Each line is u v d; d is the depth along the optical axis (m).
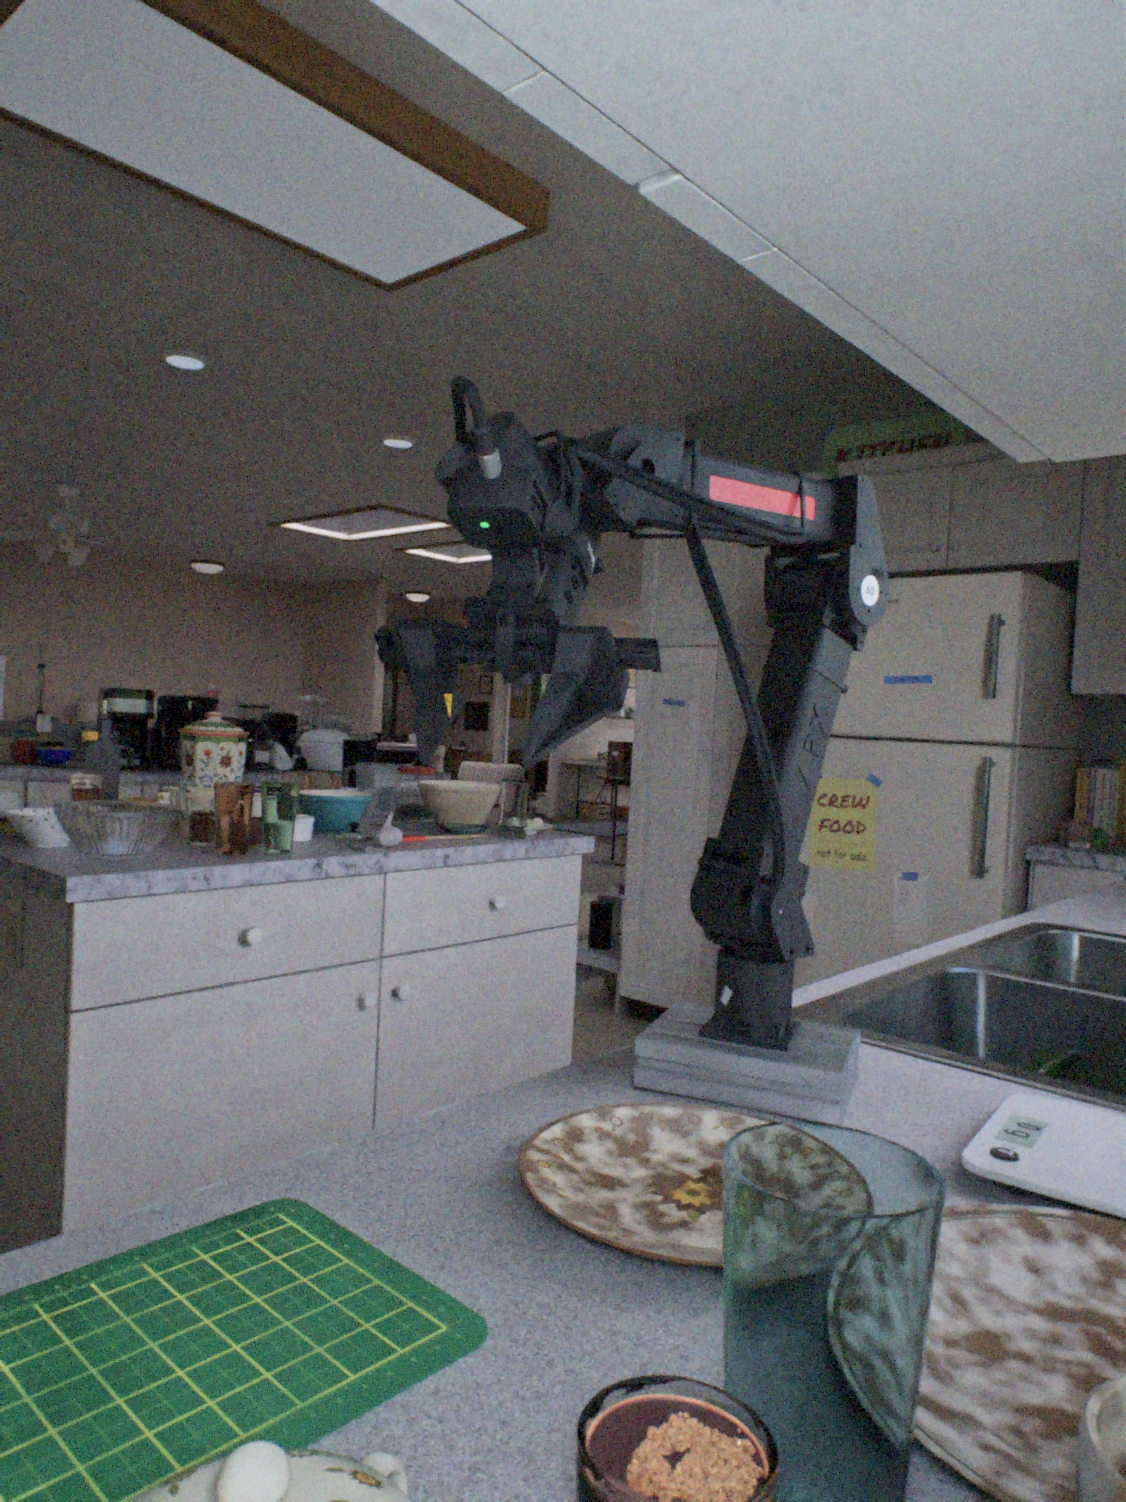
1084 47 0.248
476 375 4.107
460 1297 0.489
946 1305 0.485
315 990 1.961
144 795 3.978
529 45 0.258
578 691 0.579
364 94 2.196
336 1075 2.011
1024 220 0.331
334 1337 0.447
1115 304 0.390
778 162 0.305
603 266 3.074
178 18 1.898
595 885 7.504
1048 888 2.880
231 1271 0.495
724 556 3.782
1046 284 0.376
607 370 3.971
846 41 0.250
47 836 1.869
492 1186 0.607
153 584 9.985
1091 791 3.125
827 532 0.793
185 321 3.689
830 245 0.355
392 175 2.429
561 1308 0.484
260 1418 0.394
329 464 5.714
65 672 9.405
